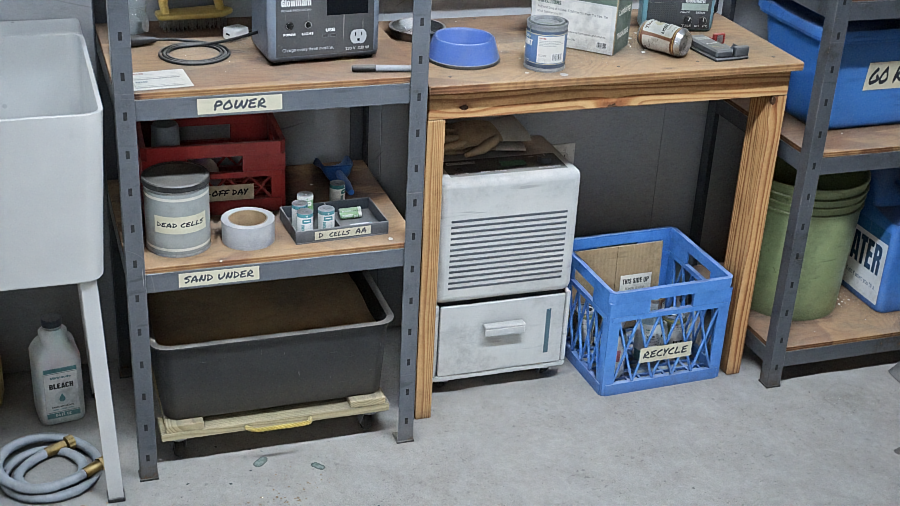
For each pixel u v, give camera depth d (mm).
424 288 2858
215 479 2772
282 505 2703
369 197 2824
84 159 2313
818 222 3159
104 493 2711
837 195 3129
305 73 2528
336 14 2551
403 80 2541
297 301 2948
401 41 2876
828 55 2828
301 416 2838
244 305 2925
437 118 2686
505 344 3088
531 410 3069
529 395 3127
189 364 2702
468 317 3020
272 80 2483
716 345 3196
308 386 2826
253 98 2459
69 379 2887
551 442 2955
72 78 2715
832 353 3230
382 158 3169
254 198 2791
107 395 2570
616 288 3367
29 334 3079
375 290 2928
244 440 2905
